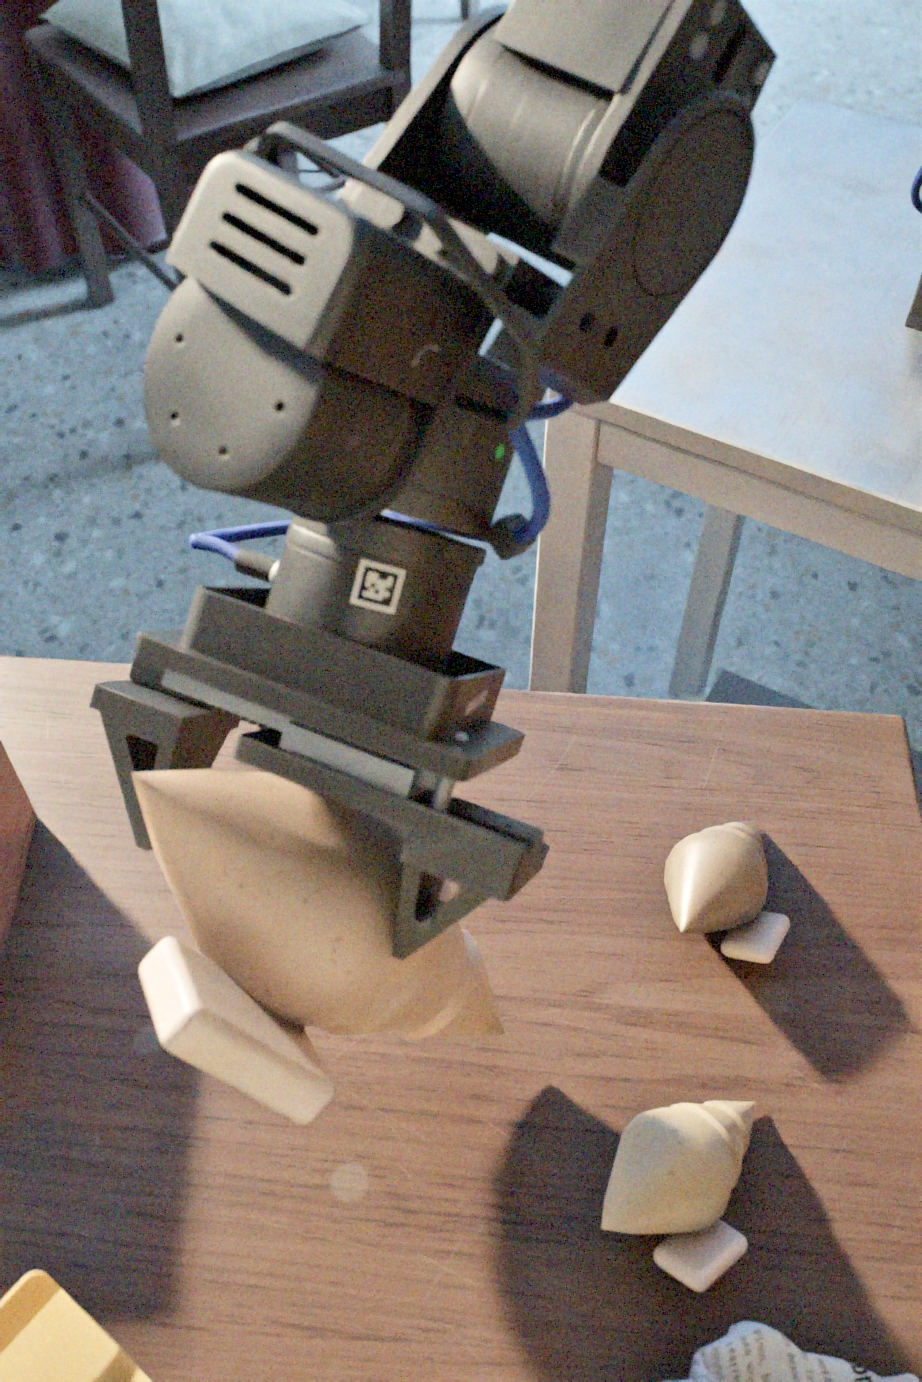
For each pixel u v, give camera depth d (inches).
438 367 12.01
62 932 19.55
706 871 18.45
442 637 14.10
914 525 23.85
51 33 72.04
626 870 20.23
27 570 69.07
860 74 107.40
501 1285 16.22
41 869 20.29
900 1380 15.07
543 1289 16.19
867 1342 15.77
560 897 19.91
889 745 21.83
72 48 70.76
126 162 83.26
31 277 87.83
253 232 12.16
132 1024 18.56
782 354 26.68
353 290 10.56
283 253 11.50
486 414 12.91
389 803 13.22
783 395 25.77
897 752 21.73
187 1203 16.90
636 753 21.74
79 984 18.98
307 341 10.67
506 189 12.83
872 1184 17.02
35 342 82.84
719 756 21.69
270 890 14.34
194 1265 16.40
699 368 26.38
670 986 18.91
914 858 20.34
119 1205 16.89
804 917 19.66
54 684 22.82
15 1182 17.09
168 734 15.01
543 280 12.41
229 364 11.54
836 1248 16.49
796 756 21.68
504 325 11.63
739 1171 16.30
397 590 13.50
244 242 11.08
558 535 29.36
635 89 11.74
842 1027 18.48
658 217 12.32
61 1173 17.17
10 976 19.07
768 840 20.58
